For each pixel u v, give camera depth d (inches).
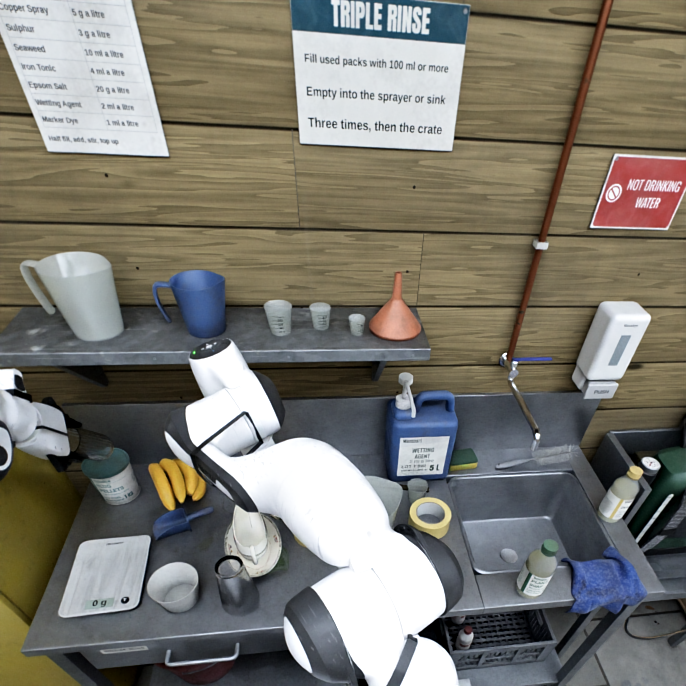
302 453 21.38
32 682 56.33
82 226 37.02
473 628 73.65
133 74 30.87
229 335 39.88
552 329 49.79
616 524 53.79
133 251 38.83
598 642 58.51
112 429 50.88
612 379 50.55
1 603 43.62
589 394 51.26
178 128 33.38
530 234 42.22
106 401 48.99
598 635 57.67
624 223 42.34
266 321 41.90
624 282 46.86
